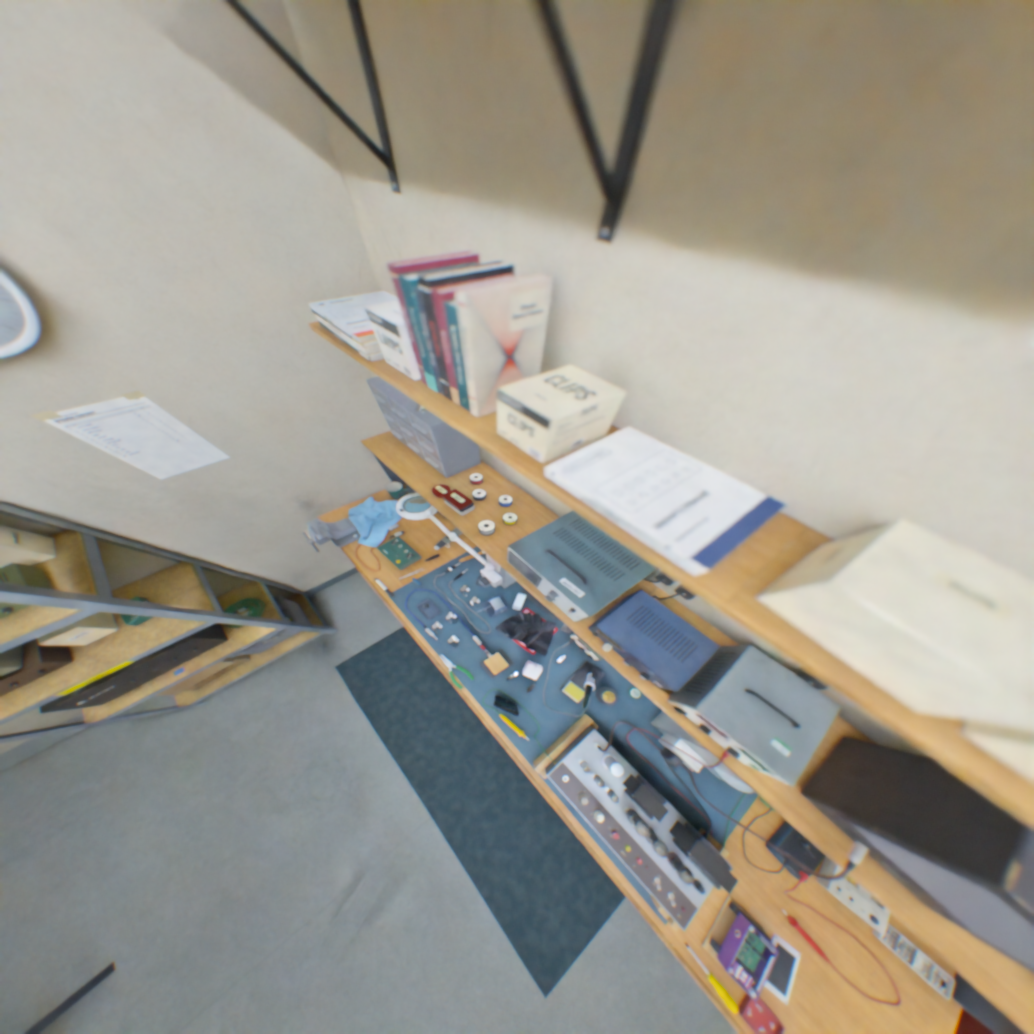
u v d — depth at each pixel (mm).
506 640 1150
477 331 445
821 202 270
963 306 256
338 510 1502
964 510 339
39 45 432
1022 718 246
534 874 1355
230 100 542
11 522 850
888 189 244
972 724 303
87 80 466
